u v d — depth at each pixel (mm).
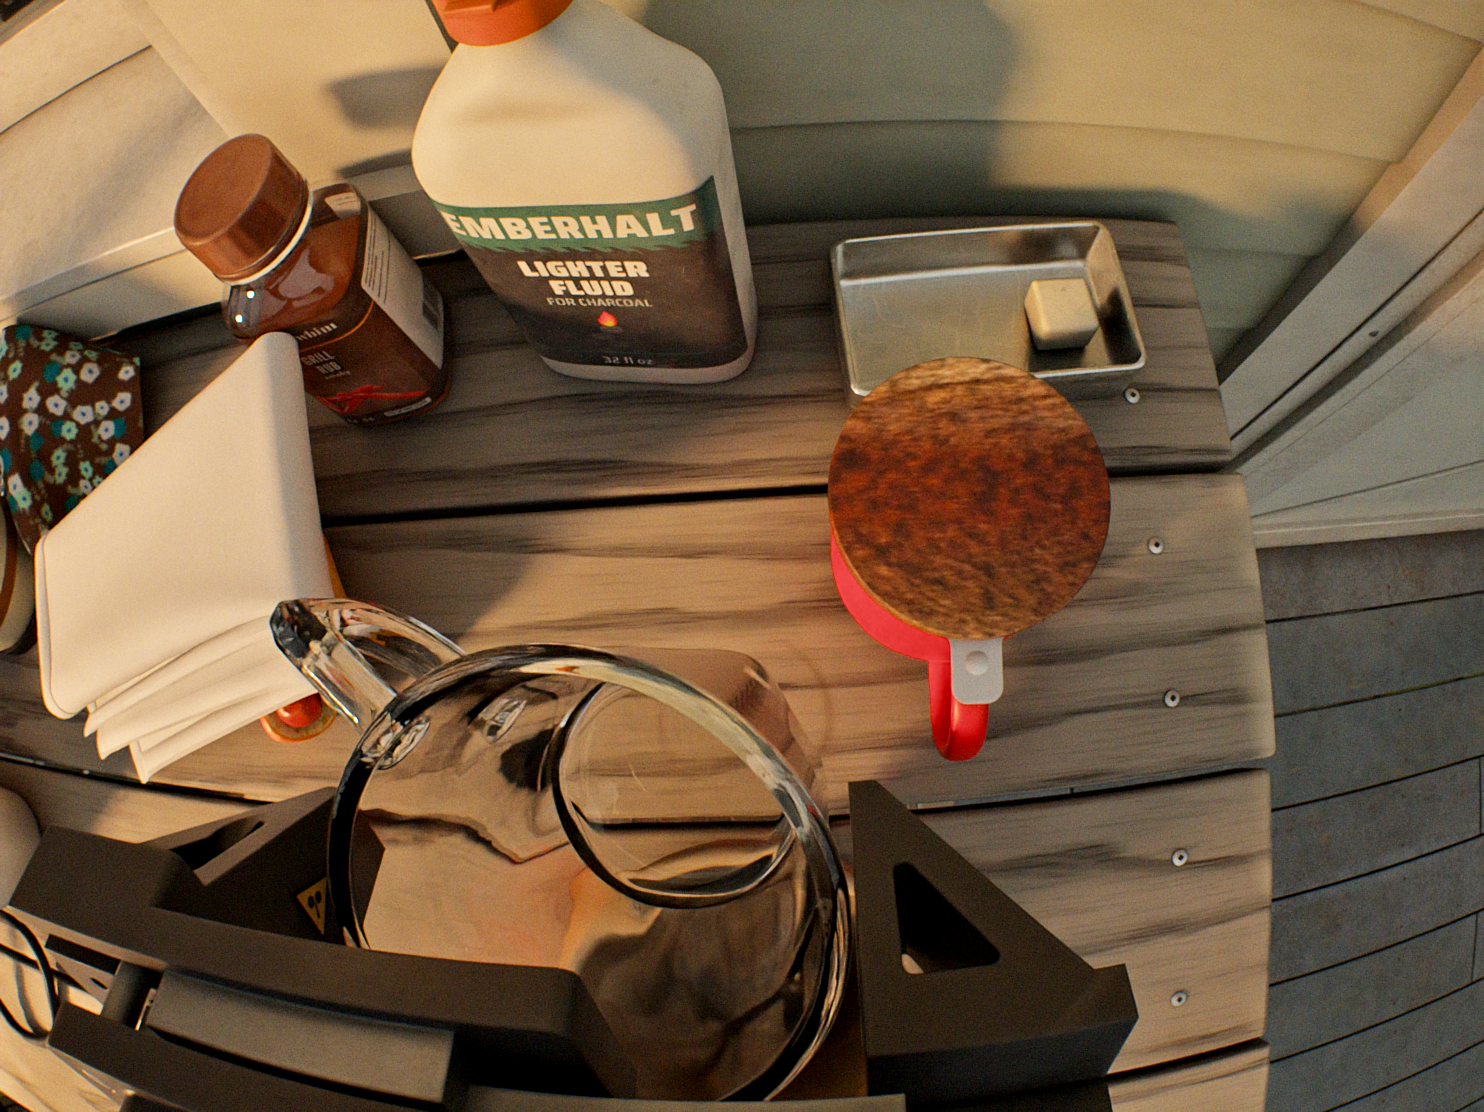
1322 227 411
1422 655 1163
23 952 328
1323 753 1141
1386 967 1043
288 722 320
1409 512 1076
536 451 385
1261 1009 311
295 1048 63
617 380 385
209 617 264
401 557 377
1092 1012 86
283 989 67
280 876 102
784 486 382
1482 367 548
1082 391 367
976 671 263
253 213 237
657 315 319
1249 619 354
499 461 385
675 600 367
